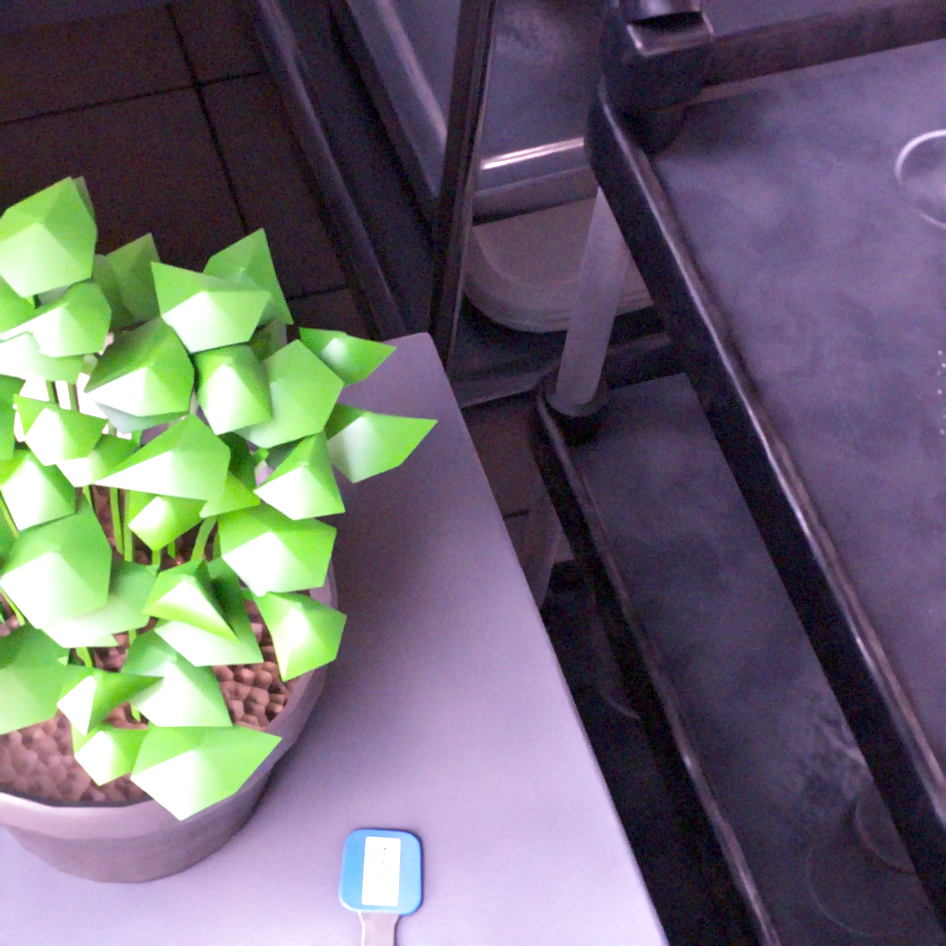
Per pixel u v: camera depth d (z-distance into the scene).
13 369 0.395
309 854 0.547
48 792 0.463
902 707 0.881
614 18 1.013
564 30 1.444
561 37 1.440
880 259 1.045
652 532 1.300
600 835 0.555
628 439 1.335
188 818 0.466
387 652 0.579
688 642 1.261
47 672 0.405
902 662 0.926
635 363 1.338
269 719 0.475
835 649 0.917
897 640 0.932
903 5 1.096
